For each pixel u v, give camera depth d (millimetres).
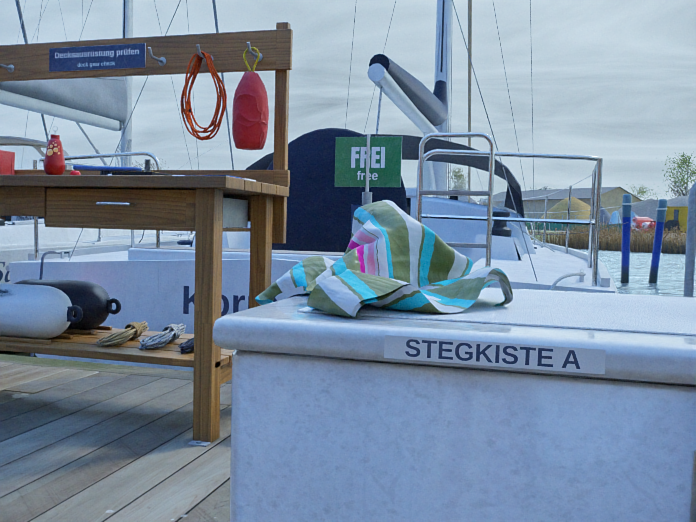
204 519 1477
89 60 2564
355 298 697
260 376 699
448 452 652
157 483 1677
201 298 1972
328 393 681
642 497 608
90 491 1611
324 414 683
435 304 778
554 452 626
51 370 2891
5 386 2594
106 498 1573
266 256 2349
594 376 609
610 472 614
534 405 629
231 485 725
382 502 671
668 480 601
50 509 1511
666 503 603
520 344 617
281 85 2393
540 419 628
